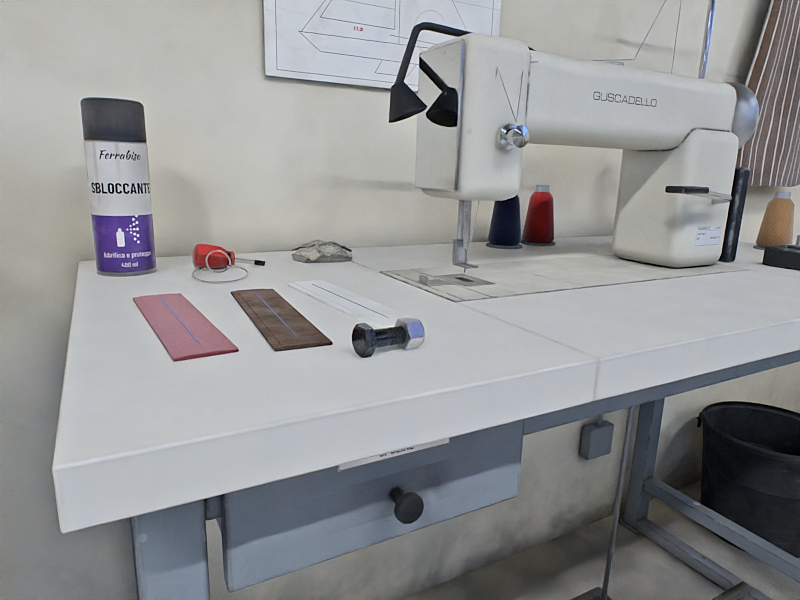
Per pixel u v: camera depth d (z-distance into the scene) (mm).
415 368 375
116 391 324
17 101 671
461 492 430
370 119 897
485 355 406
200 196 796
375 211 937
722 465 1345
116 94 719
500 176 610
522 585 1211
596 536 1381
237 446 283
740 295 639
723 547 1354
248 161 818
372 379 354
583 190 1162
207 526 913
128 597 873
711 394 1578
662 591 1205
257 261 732
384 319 481
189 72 755
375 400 322
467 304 558
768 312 561
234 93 789
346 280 659
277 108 822
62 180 711
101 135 606
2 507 759
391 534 404
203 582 345
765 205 1504
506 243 964
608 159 1177
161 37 730
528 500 1291
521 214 1094
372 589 1117
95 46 697
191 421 289
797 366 1795
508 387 367
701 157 758
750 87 1265
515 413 376
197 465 274
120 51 711
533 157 1078
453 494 426
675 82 725
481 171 597
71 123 703
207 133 783
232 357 386
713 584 1230
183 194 785
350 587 1088
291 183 857
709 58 1264
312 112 849
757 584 1234
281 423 292
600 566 1276
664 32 1177
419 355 402
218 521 402
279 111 824
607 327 489
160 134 754
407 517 375
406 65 632
